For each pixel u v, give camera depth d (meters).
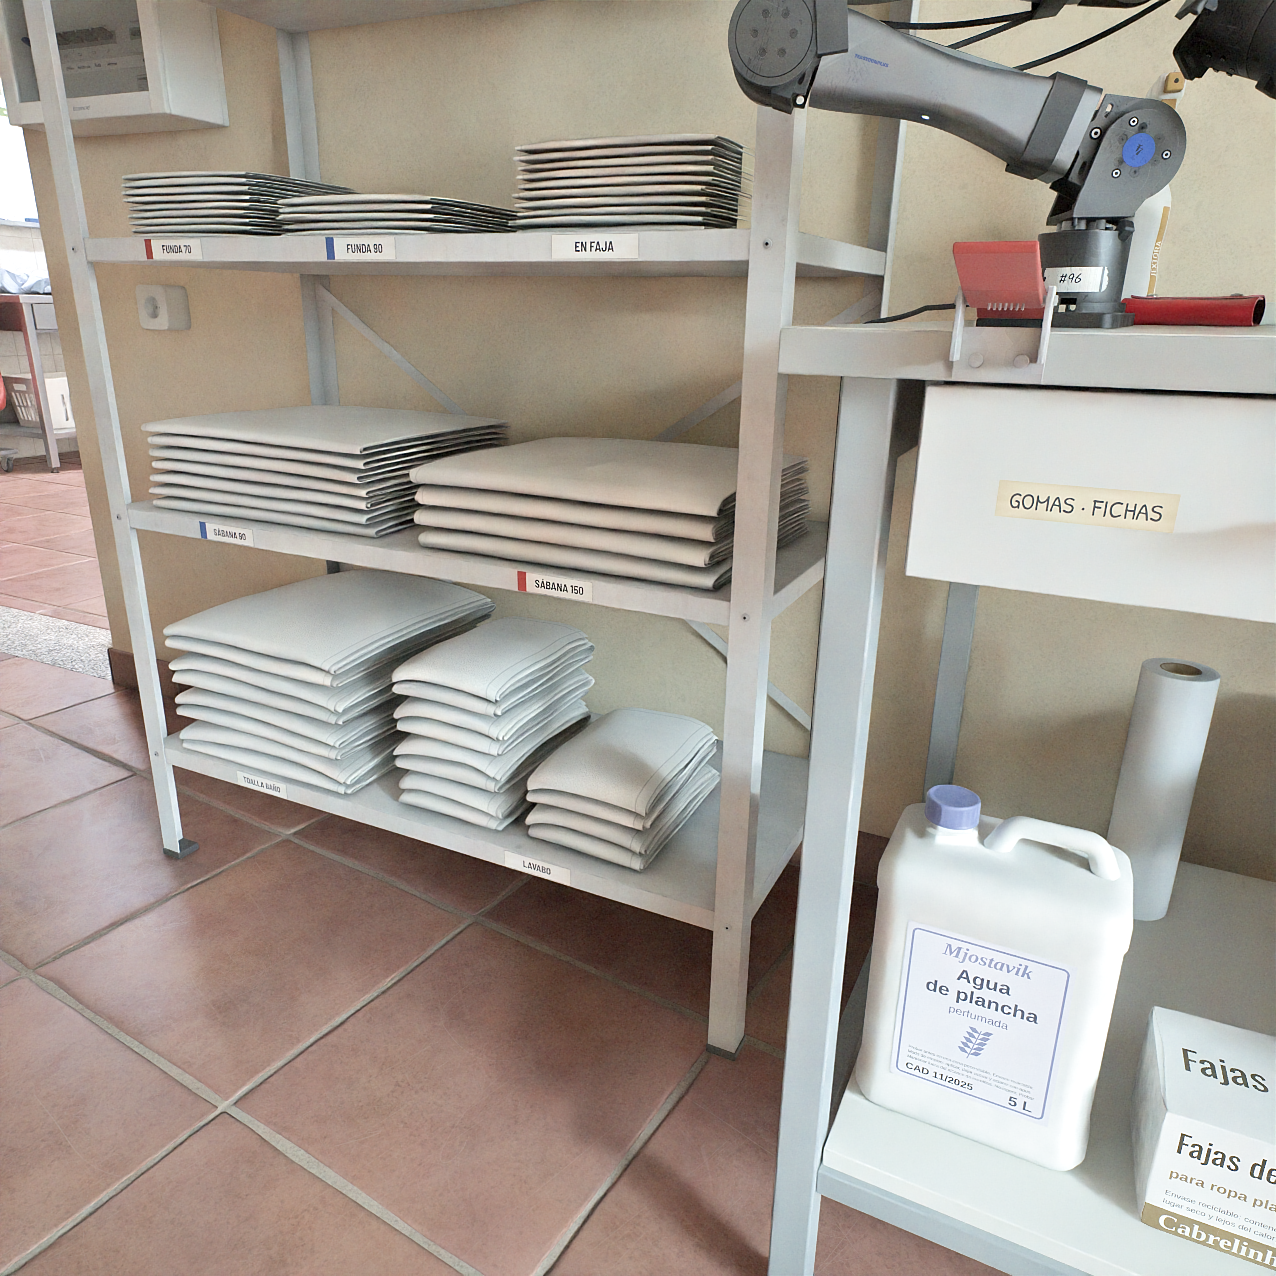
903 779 1.463
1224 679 1.230
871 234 1.256
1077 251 0.696
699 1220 0.970
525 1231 0.956
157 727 1.502
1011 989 0.762
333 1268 0.918
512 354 1.558
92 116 1.644
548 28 1.383
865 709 0.685
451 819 1.315
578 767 1.229
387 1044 1.190
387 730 1.432
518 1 1.366
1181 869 1.231
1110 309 0.704
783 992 1.293
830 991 0.750
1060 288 0.708
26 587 3.023
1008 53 1.146
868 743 1.472
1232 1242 0.727
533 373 1.551
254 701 1.394
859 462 0.624
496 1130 1.070
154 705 1.490
